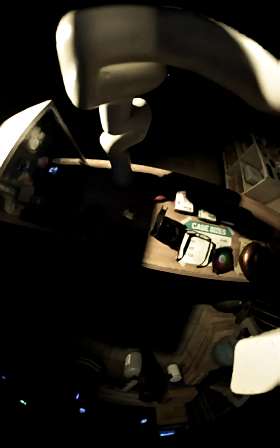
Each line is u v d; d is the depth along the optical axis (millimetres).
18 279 1493
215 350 687
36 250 1572
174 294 1331
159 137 1820
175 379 773
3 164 206
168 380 865
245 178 1071
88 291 1411
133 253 578
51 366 940
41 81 1057
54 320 1331
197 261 548
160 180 646
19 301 1409
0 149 220
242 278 499
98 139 1905
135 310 1324
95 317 1329
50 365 952
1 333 1222
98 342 1237
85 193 666
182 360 1064
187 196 578
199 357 792
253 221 557
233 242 548
